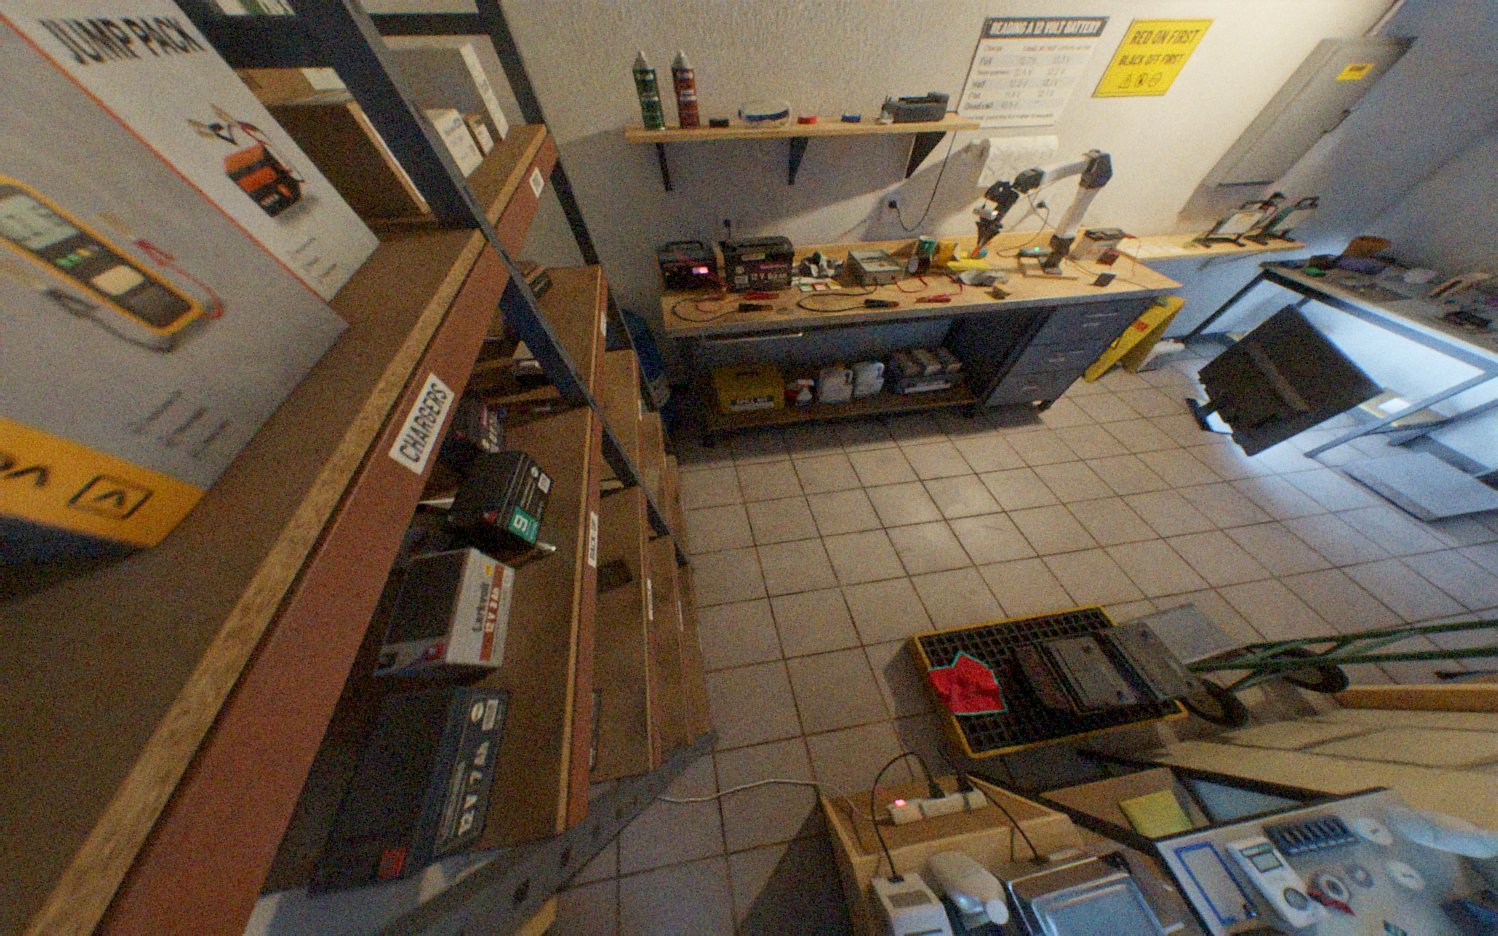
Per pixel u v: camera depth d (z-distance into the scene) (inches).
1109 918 24.57
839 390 85.08
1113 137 64.33
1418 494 76.31
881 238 73.33
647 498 43.54
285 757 6.73
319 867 11.14
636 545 36.08
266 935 20.98
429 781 12.38
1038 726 50.45
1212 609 65.02
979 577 68.84
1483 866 24.38
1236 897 23.74
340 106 15.70
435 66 26.13
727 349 91.01
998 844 30.96
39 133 7.02
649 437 65.17
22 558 6.96
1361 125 68.63
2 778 5.19
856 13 47.98
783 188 63.53
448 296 14.64
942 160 63.48
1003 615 64.52
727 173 60.54
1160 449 88.40
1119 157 67.18
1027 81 56.15
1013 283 68.07
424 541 21.96
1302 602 65.70
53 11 8.52
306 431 9.43
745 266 62.24
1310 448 88.41
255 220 11.76
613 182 59.33
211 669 6.18
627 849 46.78
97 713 5.66
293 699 7.03
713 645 61.69
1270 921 23.11
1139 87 58.79
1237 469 84.52
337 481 8.87
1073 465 85.45
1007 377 82.82
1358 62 57.50
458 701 13.96
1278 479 82.72
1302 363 78.31
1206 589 67.31
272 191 12.55
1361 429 78.28
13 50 6.93
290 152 13.57
